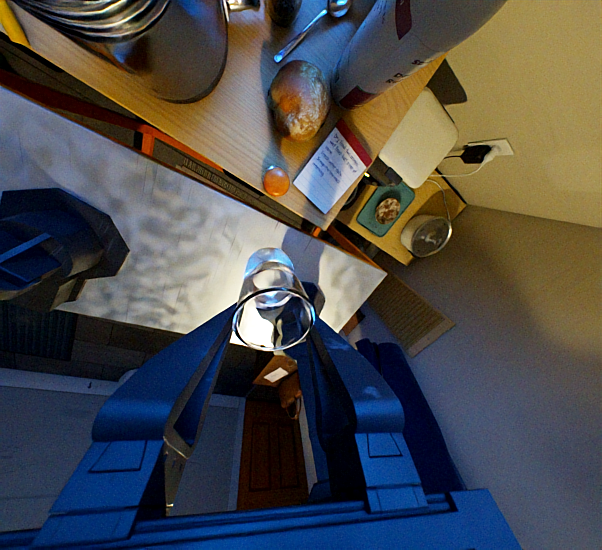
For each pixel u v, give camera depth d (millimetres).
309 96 257
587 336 530
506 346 654
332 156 348
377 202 865
